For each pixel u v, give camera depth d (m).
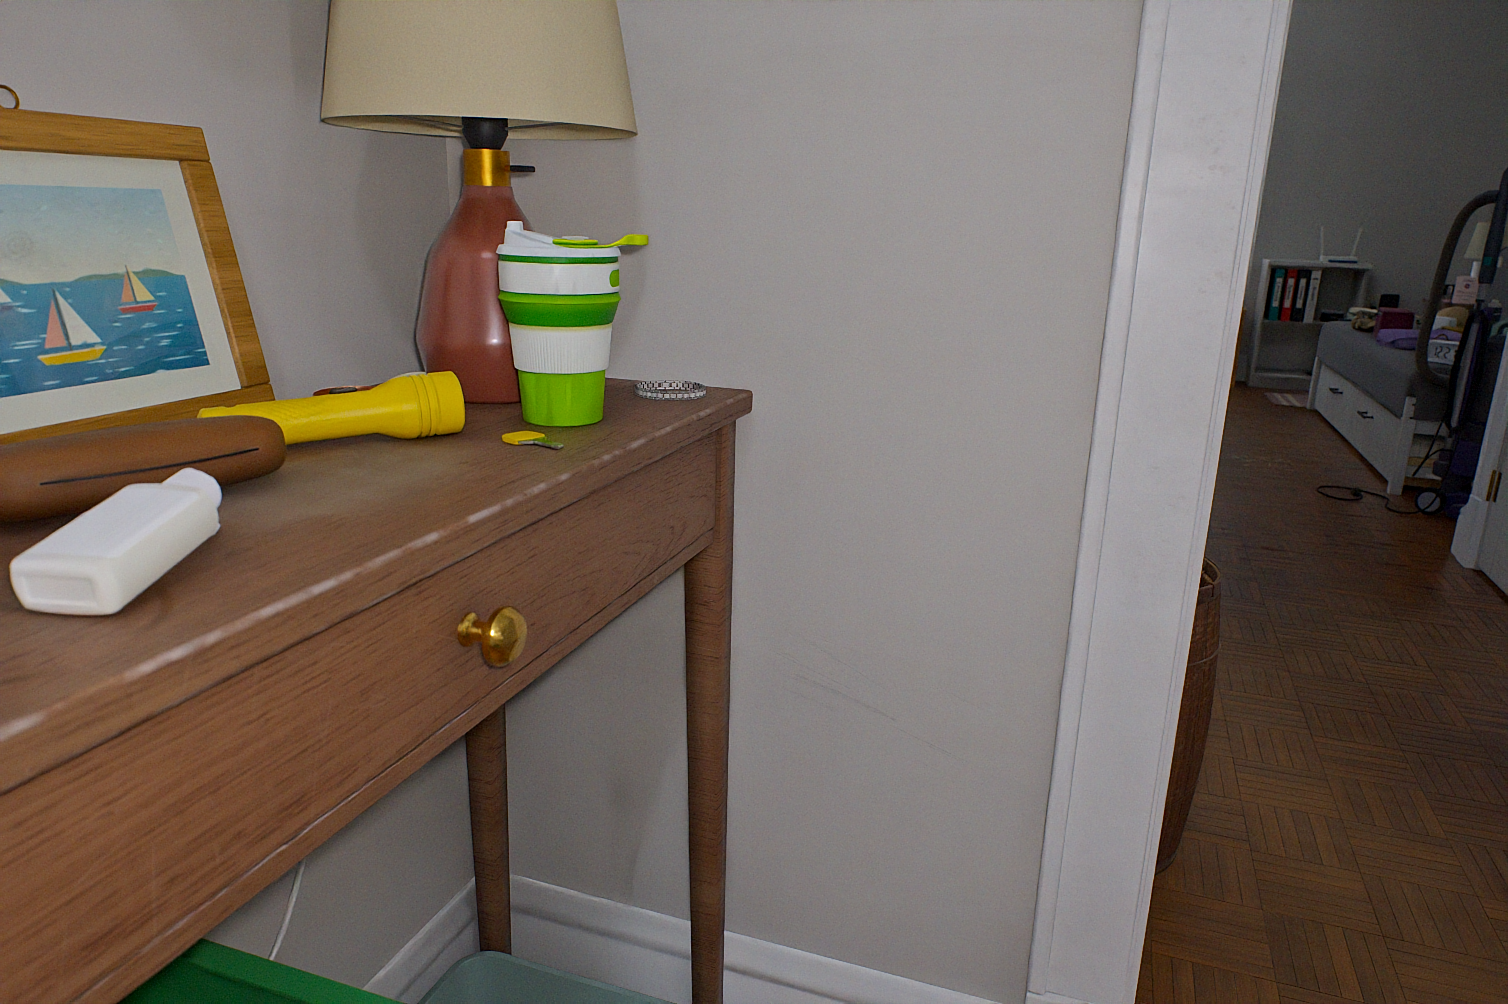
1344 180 5.946
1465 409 3.392
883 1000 1.087
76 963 0.371
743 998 1.147
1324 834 1.648
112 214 0.669
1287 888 1.512
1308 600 2.674
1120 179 0.830
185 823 0.410
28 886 0.350
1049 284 0.868
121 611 0.411
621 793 1.155
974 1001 1.062
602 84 0.779
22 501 0.490
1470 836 1.654
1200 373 0.832
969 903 1.042
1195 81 0.782
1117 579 0.895
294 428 0.673
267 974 0.594
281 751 0.456
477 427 0.765
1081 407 0.885
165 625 0.399
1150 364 0.843
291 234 0.849
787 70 0.897
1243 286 0.866
